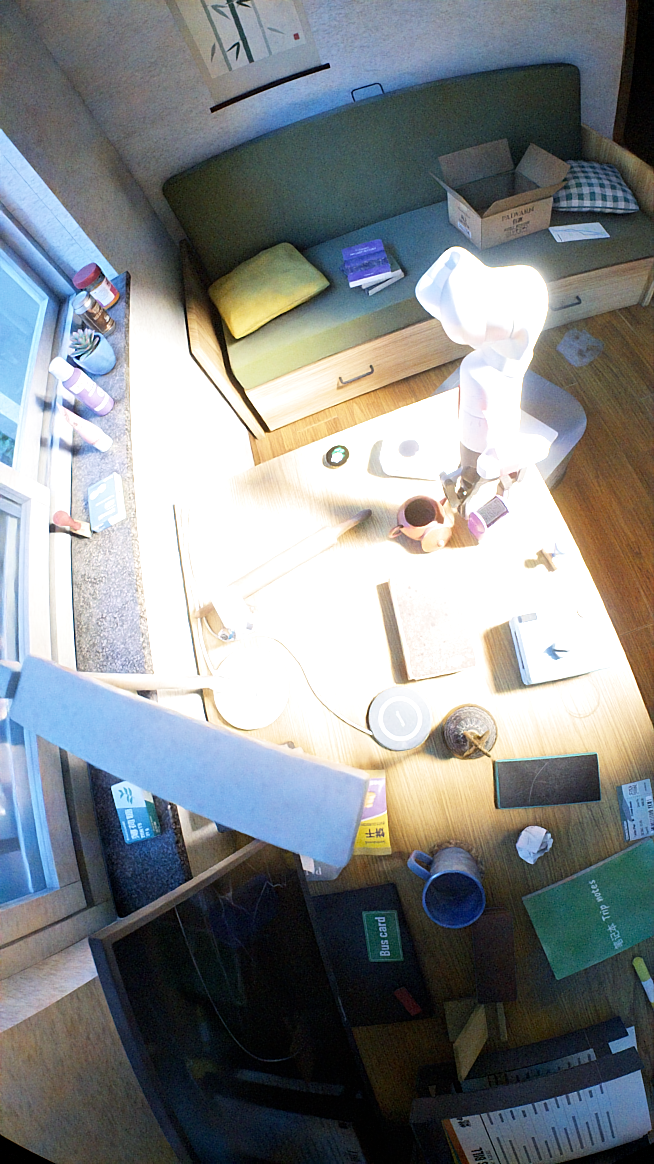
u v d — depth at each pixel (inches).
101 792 21.38
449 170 47.47
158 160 48.61
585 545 52.52
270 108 45.80
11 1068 7.17
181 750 8.84
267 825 8.01
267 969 13.75
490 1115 13.39
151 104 40.70
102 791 21.38
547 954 18.34
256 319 52.92
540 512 26.33
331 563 29.06
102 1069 9.91
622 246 47.62
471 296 13.55
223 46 35.73
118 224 40.30
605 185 44.22
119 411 29.87
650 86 82.20
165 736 9.01
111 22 28.27
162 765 8.83
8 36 20.18
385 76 43.81
